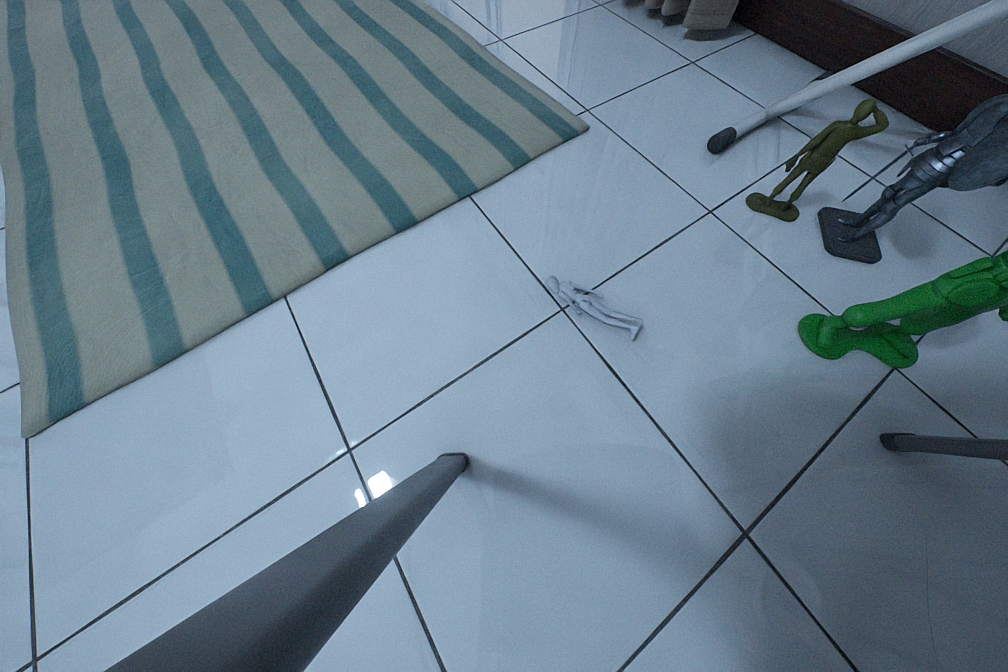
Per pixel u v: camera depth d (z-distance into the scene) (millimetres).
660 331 381
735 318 389
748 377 358
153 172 479
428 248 428
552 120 533
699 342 375
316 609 71
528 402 344
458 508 302
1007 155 280
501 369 359
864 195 480
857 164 509
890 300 311
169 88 570
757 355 369
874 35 549
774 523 299
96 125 525
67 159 487
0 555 281
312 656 68
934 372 363
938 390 354
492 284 405
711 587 278
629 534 294
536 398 346
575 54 633
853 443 330
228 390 346
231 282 394
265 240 423
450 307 391
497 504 304
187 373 353
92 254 412
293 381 351
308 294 397
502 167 484
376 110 545
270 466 315
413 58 613
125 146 504
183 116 536
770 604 274
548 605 272
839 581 281
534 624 267
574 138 525
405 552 287
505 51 635
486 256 424
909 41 411
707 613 271
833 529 297
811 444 329
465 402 343
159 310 378
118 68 597
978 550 291
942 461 323
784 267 422
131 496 302
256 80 581
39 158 487
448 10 705
